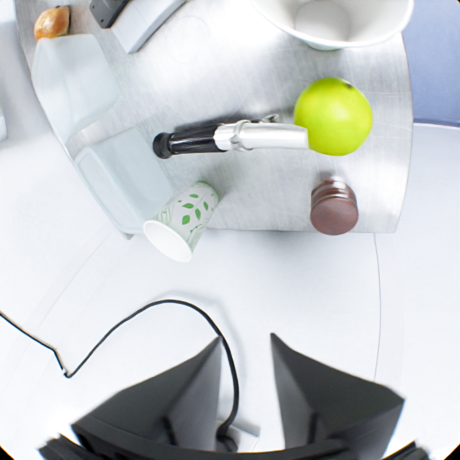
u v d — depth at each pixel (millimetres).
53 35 109
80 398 160
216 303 266
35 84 180
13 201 215
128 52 149
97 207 411
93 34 140
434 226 188
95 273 401
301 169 205
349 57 99
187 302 264
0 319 153
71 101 262
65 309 313
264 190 250
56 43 132
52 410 123
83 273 371
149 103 217
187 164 274
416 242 192
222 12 106
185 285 315
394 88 95
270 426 111
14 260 215
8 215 205
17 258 222
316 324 188
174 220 219
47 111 231
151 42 147
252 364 178
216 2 97
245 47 130
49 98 224
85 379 194
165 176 313
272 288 253
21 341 184
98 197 381
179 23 123
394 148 133
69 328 309
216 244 373
